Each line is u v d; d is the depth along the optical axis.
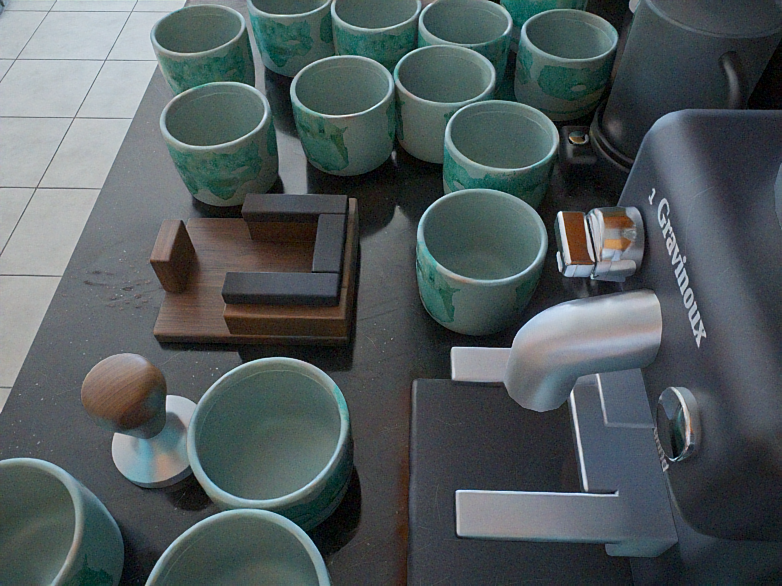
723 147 0.196
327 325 0.406
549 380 0.217
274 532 0.306
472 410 0.377
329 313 0.401
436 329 0.436
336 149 0.492
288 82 0.613
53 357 0.426
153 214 0.506
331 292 0.397
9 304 1.580
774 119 0.204
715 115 0.207
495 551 0.328
